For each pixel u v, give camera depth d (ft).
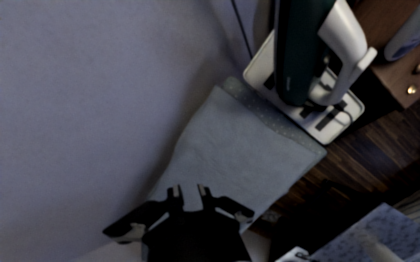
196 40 0.945
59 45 0.593
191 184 1.551
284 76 0.914
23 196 0.906
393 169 4.330
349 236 1.978
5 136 0.672
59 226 1.279
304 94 1.069
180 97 1.177
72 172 1.010
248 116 1.262
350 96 1.250
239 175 1.522
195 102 1.328
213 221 0.491
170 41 0.850
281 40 0.700
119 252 2.156
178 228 0.446
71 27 0.582
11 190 0.840
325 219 4.981
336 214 5.066
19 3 0.479
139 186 1.665
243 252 0.417
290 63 0.802
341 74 0.793
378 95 1.401
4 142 0.683
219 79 1.327
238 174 1.516
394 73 1.182
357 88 1.486
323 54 0.753
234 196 1.641
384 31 1.061
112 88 0.821
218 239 0.389
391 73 1.181
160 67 0.913
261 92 1.213
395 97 1.265
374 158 4.144
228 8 0.939
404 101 1.280
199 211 0.547
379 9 1.007
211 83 1.296
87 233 1.630
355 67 0.703
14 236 1.056
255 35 1.248
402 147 4.022
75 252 1.736
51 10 0.527
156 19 0.739
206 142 1.352
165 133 1.349
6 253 1.111
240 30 1.113
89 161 1.038
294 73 0.861
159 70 0.922
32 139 0.743
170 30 0.812
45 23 0.537
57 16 0.543
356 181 4.475
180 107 1.251
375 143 3.943
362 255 2.181
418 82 1.217
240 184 1.572
